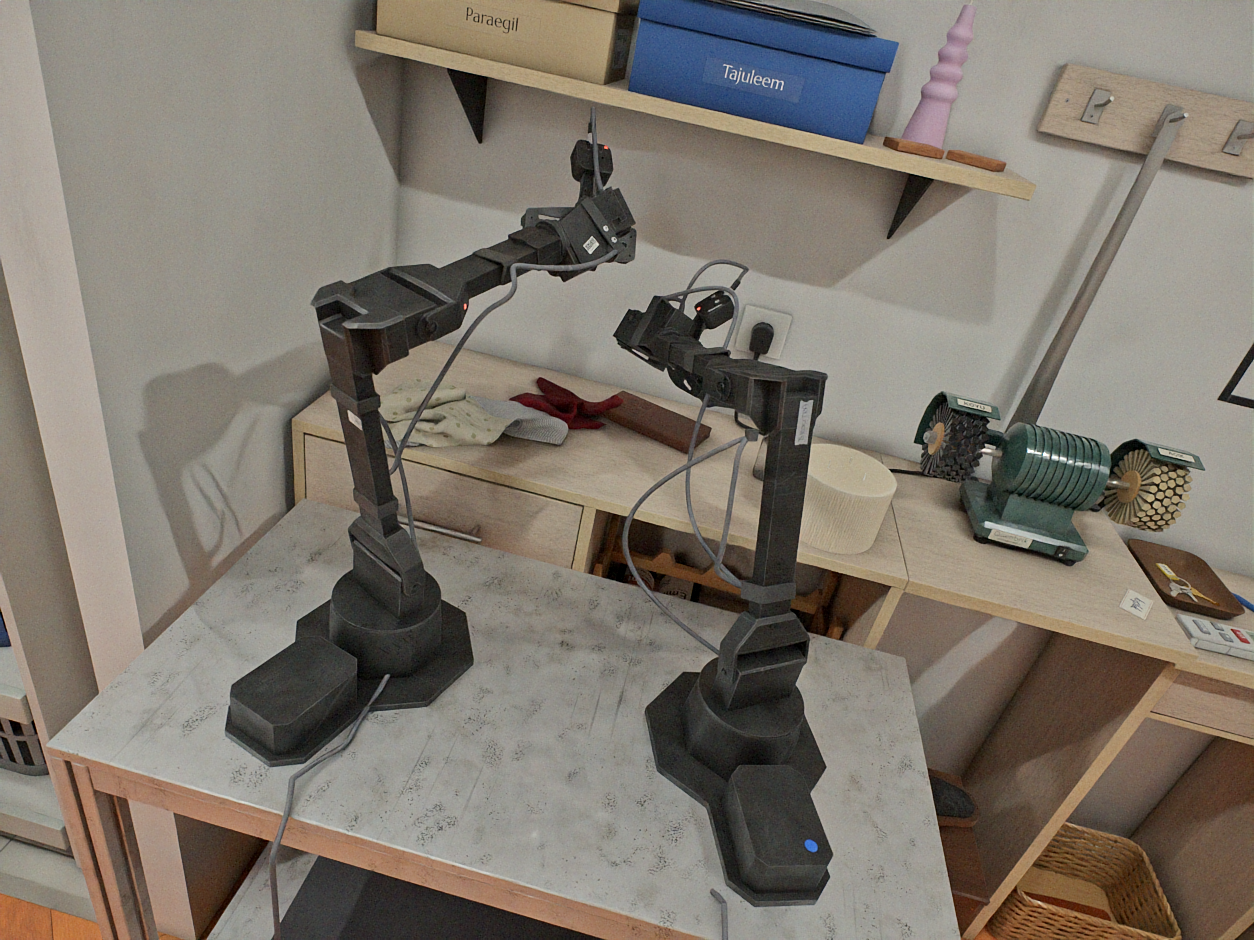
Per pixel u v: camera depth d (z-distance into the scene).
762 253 1.313
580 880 0.747
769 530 0.801
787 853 0.752
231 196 0.929
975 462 1.177
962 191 1.213
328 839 0.758
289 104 0.995
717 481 1.242
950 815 1.456
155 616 0.993
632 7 1.103
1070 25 1.088
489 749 0.854
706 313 1.075
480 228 1.380
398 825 0.760
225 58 0.859
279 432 1.180
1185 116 1.058
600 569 1.314
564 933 1.225
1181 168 1.146
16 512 1.056
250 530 1.169
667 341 0.952
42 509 1.099
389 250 1.396
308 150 1.064
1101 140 1.131
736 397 0.787
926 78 1.150
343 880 1.230
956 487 1.383
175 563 1.006
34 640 1.147
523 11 1.027
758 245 1.308
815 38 0.977
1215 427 1.317
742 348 1.390
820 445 1.192
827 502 1.097
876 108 1.180
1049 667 1.545
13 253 0.739
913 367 1.360
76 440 0.838
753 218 1.289
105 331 0.789
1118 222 1.158
